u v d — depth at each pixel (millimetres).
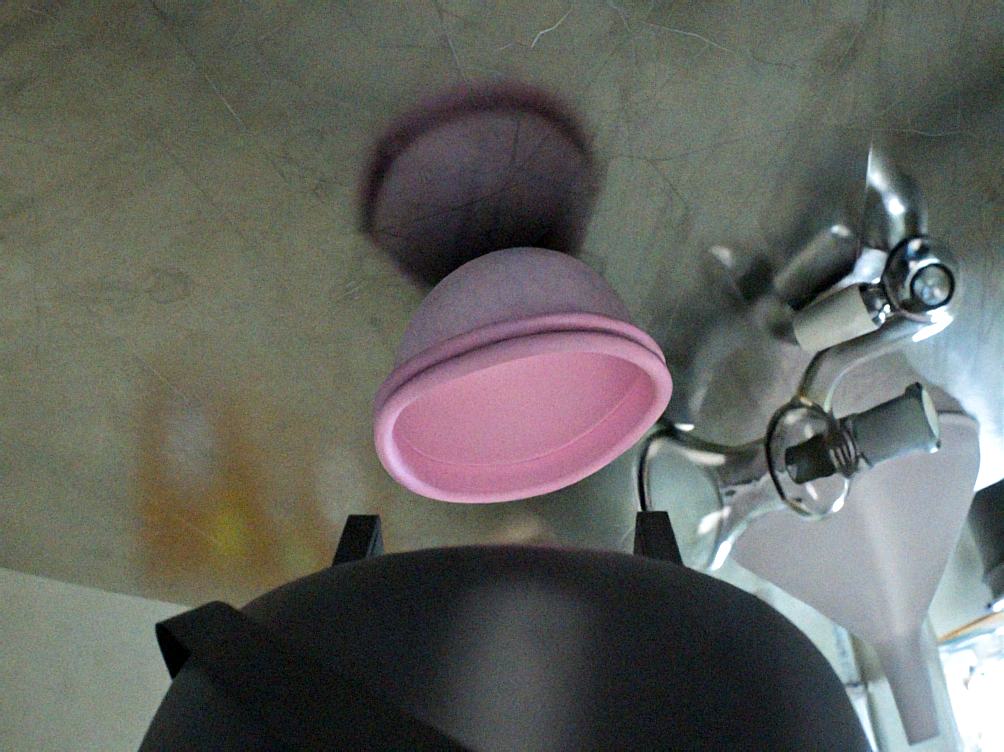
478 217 169
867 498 308
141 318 178
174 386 205
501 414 204
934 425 210
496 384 204
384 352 207
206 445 234
